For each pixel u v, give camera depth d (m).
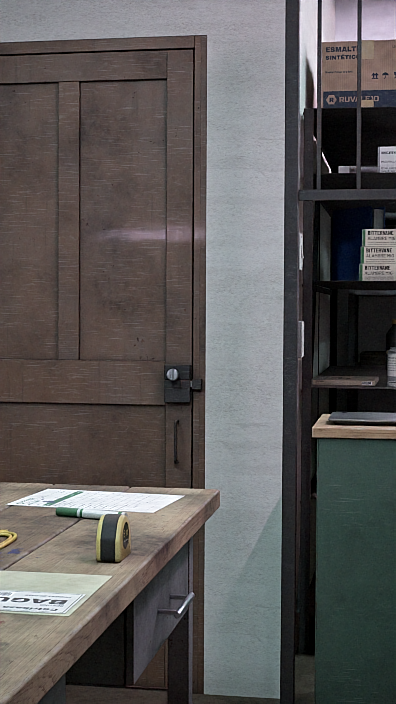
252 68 3.685
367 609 3.388
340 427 3.386
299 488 4.324
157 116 3.754
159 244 3.768
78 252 3.803
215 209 3.722
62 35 3.784
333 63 4.358
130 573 1.680
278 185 3.685
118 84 3.771
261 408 3.720
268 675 3.748
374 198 3.352
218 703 3.697
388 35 6.251
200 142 3.722
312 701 3.718
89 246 3.807
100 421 3.823
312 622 4.668
